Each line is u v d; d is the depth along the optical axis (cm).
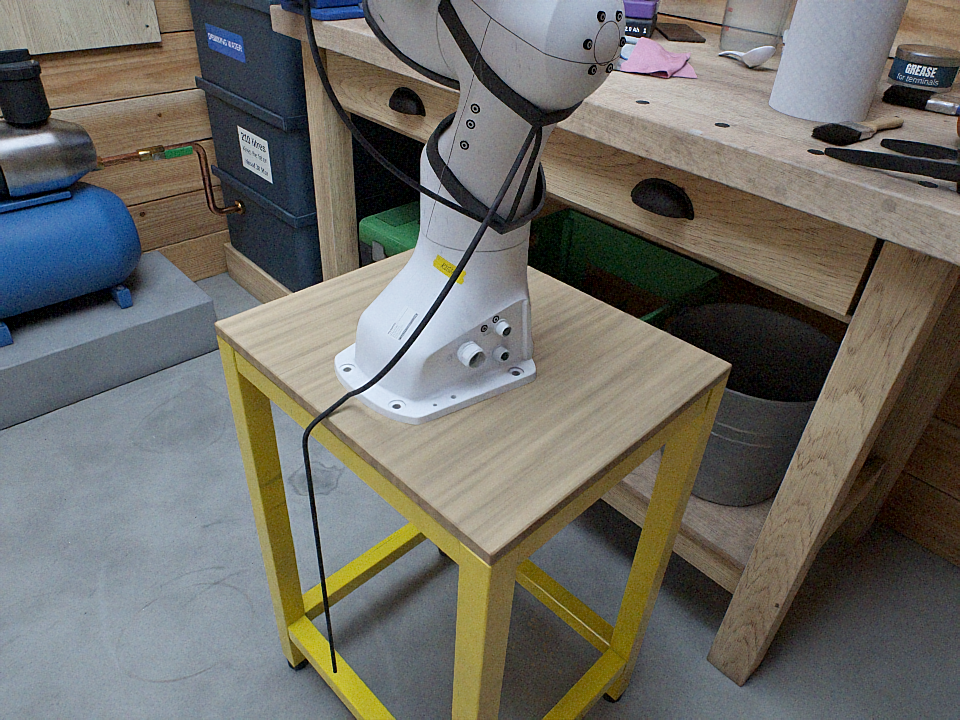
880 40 82.2
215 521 142.0
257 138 175.8
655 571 93.2
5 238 151.9
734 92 98.2
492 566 54.5
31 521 139.8
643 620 100.8
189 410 170.2
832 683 119.0
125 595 126.8
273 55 155.2
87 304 178.1
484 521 56.0
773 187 76.8
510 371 71.8
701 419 77.6
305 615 110.9
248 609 125.7
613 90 95.9
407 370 65.1
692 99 93.8
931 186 69.8
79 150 157.4
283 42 153.2
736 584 112.5
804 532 96.1
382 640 121.9
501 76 52.6
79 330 168.3
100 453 156.6
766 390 127.3
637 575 96.2
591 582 133.9
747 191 79.3
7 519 139.9
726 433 107.6
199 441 161.3
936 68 101.9
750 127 84.1
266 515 93.4
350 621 124.7
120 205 169.8
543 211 191.2
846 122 83.5
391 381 66.7
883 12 80.2
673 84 100.4
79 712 109.1
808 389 119.5
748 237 87.3
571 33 48.7
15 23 158.3
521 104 53.5
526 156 59.8
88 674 114.3
